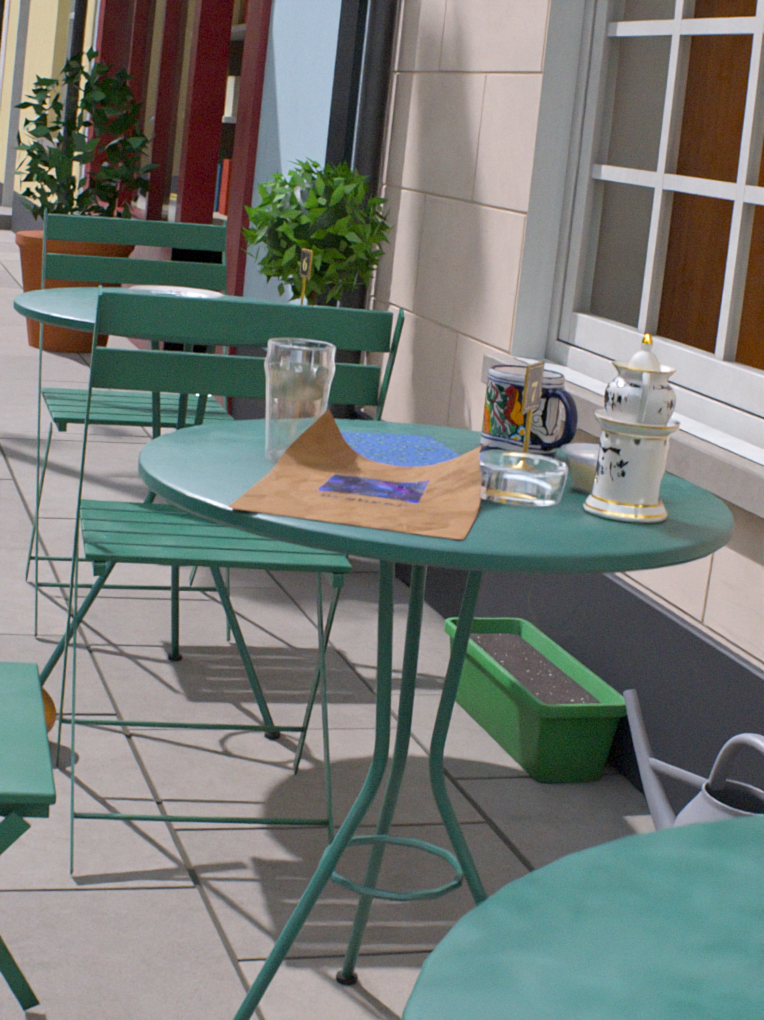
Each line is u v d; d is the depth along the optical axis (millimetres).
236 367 2283
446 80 3932
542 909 771
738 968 727
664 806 2496
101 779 2702
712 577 2700
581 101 3383
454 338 3838
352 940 2065
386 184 4346
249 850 2498
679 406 2969
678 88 3038
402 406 4164
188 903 2301
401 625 3730
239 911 2297
